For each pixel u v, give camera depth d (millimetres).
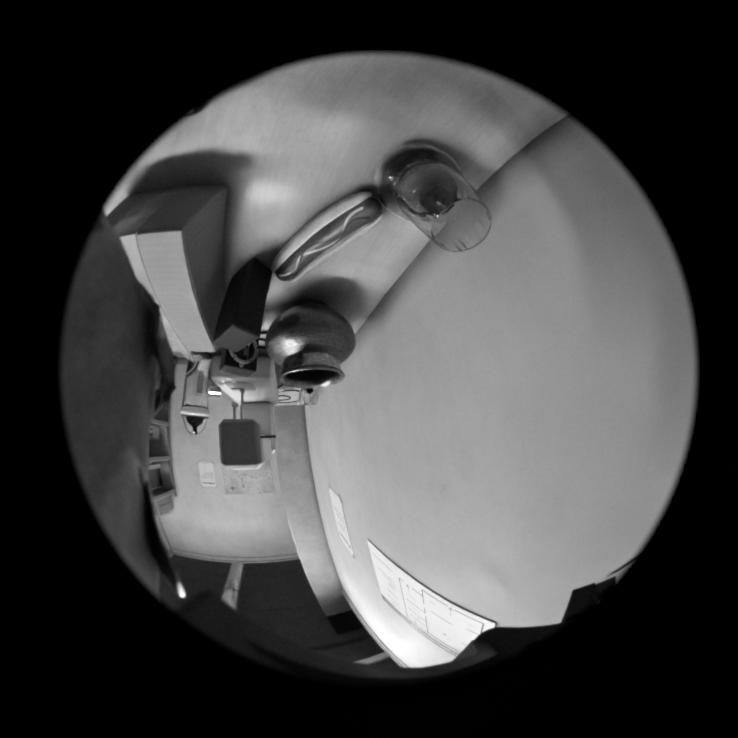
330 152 83
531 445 113
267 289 188
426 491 220
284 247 158
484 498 143
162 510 621
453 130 60
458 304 186
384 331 327
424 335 237
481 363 164
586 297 72
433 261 215
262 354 419
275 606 764
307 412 1301
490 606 72
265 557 1189
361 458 415
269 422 583
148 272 56
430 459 219
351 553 533
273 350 237
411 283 258
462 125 53
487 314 155
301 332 221
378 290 287
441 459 203
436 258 210
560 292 91
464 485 168
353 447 461
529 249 106
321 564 963
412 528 236
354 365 453
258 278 175
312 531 1082
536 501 96
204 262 105
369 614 408
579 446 76
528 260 110
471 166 97
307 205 133
